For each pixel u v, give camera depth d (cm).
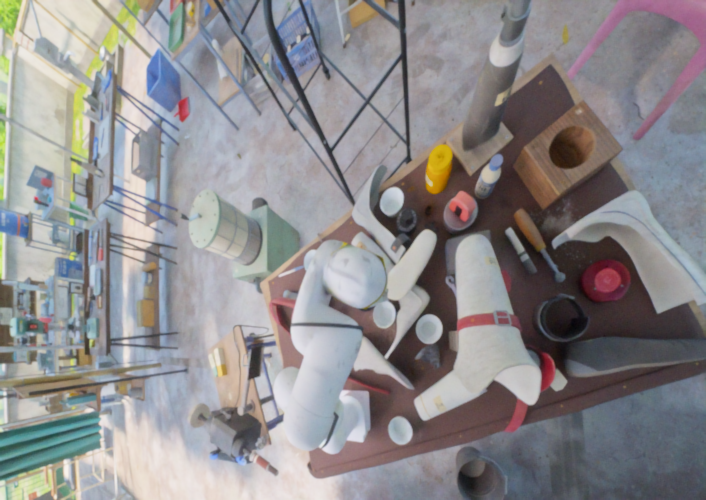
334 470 84.3
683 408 91.6
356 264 28.4
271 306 84.3
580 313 49.9
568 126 47.2
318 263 31.5
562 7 108.9
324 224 180.9
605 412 104.9
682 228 91.2
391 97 154.1
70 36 412.7
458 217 61.4
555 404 54.1
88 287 229.2
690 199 89.7
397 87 152.0
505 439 125.5
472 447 132.4
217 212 113.5
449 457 139.7
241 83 198.6
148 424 326.0
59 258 437.9
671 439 93.4
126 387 232.6
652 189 95.6
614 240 48.8
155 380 313.5
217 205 113.5
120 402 375.5
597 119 44.8
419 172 69.5
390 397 74.8
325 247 31.7
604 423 105.0
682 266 39.4
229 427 103.0
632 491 99.7
